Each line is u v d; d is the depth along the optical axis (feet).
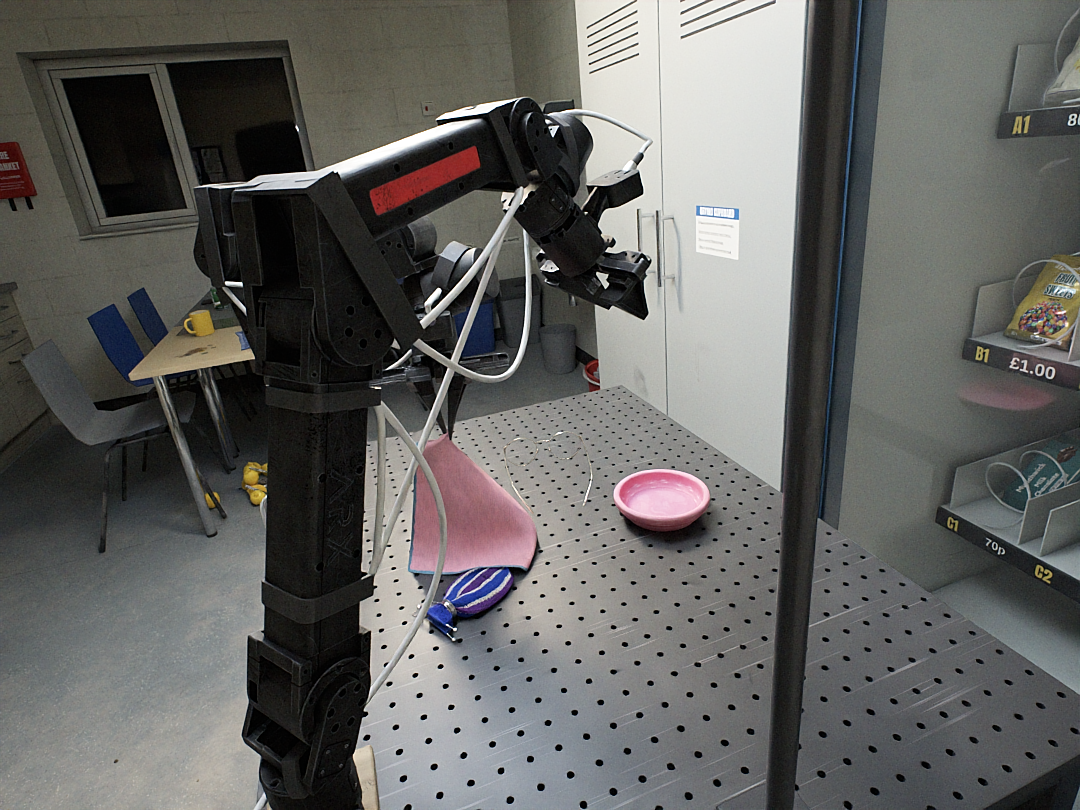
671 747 1.600
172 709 5.308
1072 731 1.544
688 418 4.996
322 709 1.307
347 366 1.275
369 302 1.255
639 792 1.496
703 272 4.361
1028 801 1.673
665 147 4.500
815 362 0.928
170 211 12.625
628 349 5.830
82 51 10.963
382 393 12.382
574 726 1.687
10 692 5.667
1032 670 1.708
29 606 6.872
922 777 1.461
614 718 1.698
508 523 2.435
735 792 1.473
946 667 1.747
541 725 1.700
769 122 3.429
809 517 1.027
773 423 3.948
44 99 11.327
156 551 7.694
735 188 3.832
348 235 1.177
